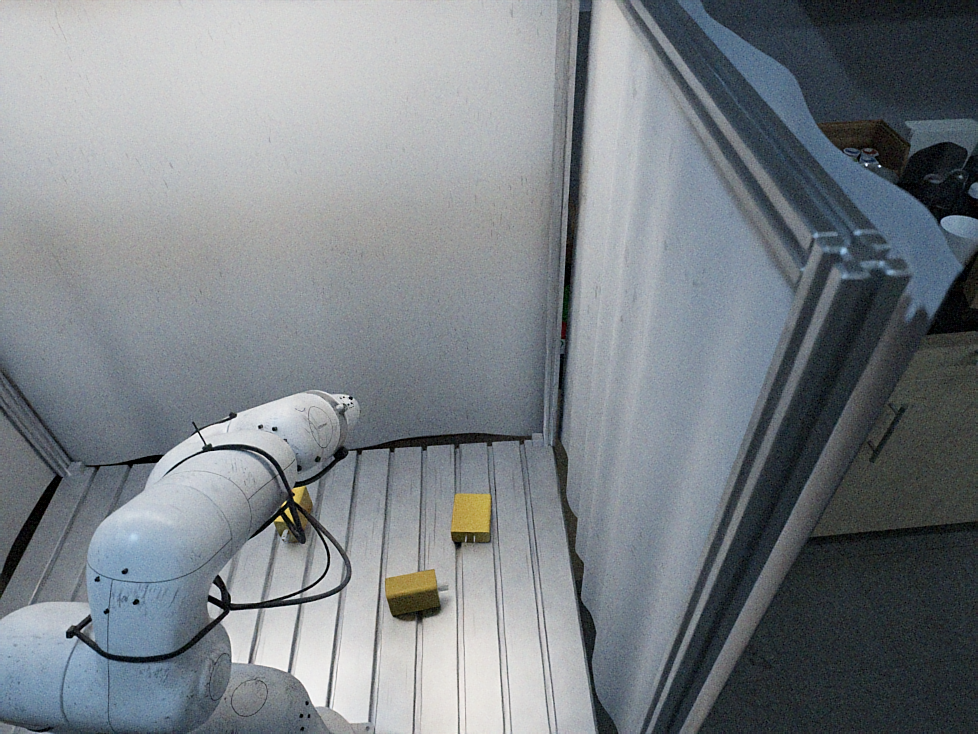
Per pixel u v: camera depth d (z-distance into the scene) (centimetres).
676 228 40.9
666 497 51.1
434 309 97.2
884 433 150.5
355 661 89.1
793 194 20.7
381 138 78.1
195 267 89.9
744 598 30.8
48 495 166.8
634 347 57.2
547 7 68.6
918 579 182.5
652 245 49.0
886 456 157.0
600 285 73.0
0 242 84.5
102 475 113.4
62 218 82.4
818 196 21.1
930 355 133.3
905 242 20.8
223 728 58.2
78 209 81.6
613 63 58.4
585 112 74.9
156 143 77.2
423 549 102.3
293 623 93.2
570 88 71.5
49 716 42.6
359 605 94.8
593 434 79.7
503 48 71.5
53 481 169.2
